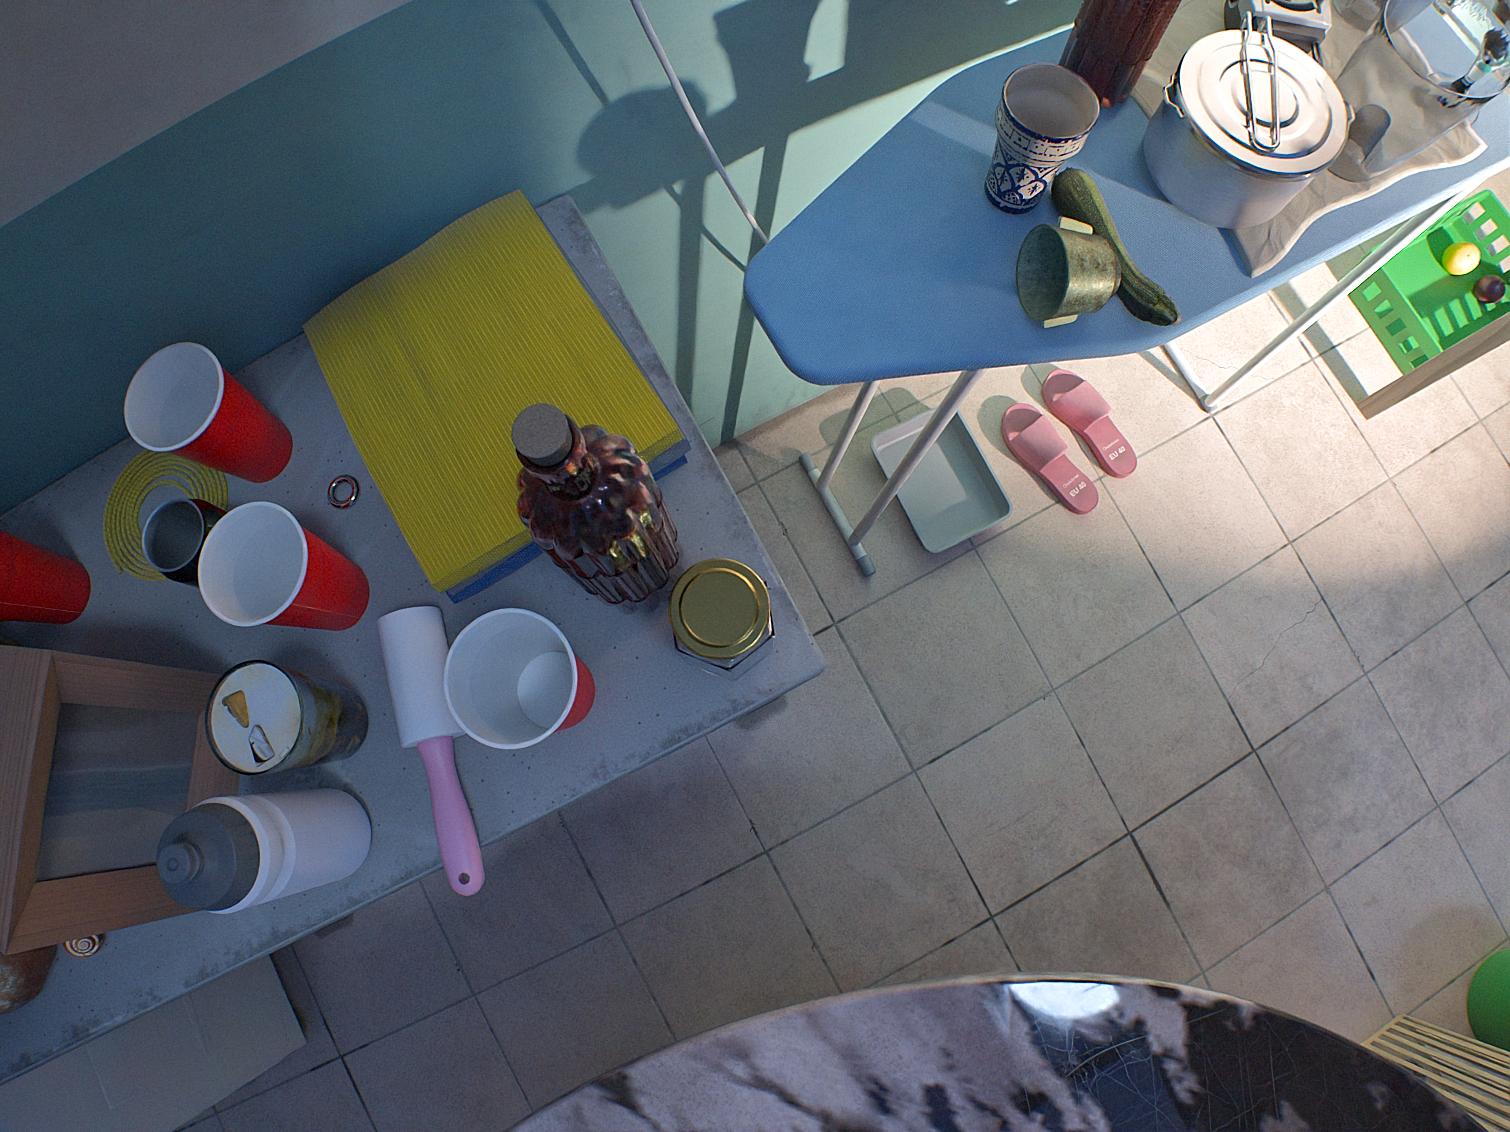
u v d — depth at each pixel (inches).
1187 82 24.18
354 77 20.23
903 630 58.85
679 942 55.24
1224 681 57.23
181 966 23.99
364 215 24.98
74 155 17.81
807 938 55.01
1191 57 24.38
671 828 56.78
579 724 25.15
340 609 24.29
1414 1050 51.25
